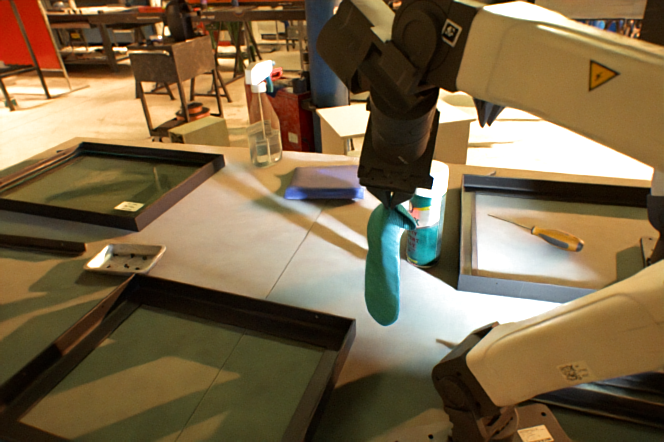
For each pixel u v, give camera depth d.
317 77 2.560
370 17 0.355
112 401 0.573
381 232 0.563
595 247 0.829
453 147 1.902
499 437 0.432
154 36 3.372
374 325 0.675
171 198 1.024
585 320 0.307
